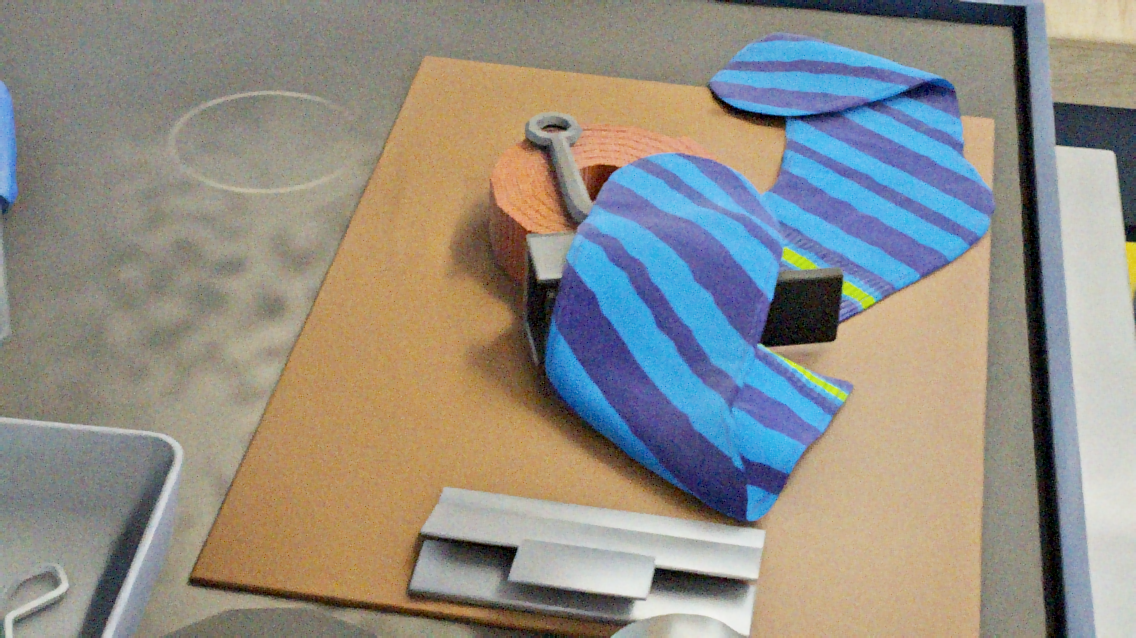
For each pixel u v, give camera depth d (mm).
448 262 810
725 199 791
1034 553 700
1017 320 799
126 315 784
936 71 941
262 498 703
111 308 787
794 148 877
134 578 627
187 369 760
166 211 837
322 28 953
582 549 670
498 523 686
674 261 746
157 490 683
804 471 722
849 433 739
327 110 899
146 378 755
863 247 822
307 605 670
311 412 738
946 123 896
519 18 966
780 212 840
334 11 965
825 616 669
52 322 779
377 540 689
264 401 747
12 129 854
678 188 790
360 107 902
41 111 891
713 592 669
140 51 932
